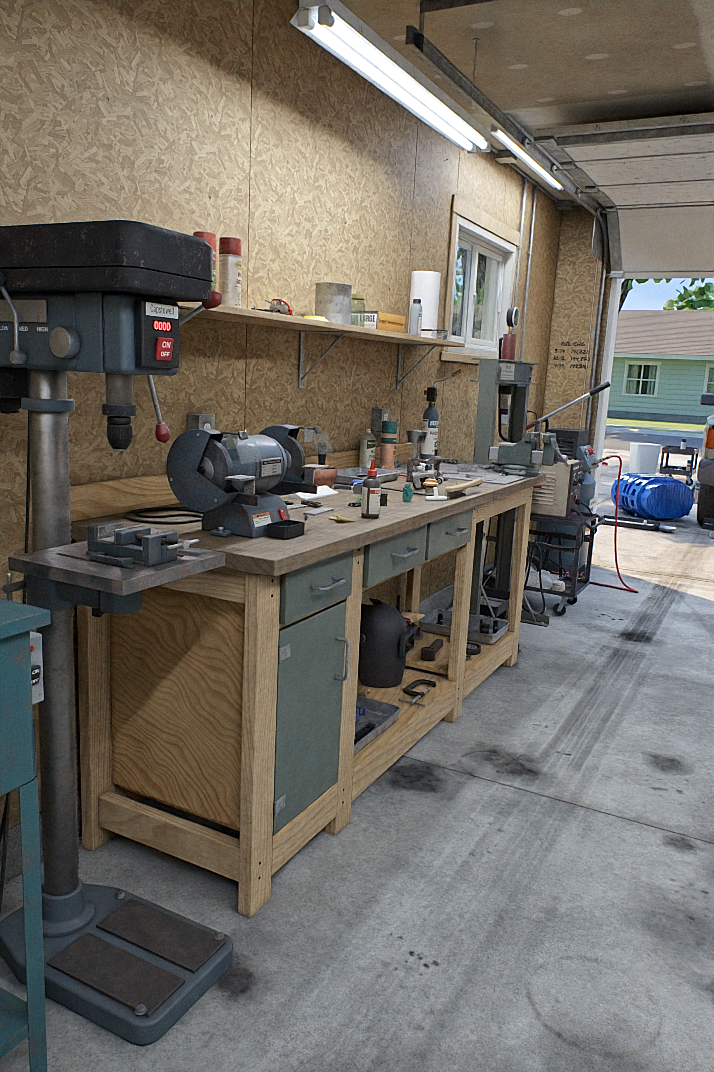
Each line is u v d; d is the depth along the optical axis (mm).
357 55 2262
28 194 1830
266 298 2689
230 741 2004
